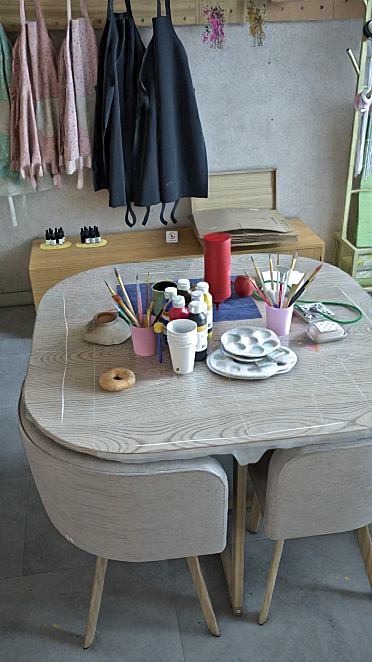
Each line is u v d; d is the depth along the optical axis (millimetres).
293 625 1749
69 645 1714
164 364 1601
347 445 1358
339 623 1750
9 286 3549
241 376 1513
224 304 1893
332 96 3320
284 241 3154
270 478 1412
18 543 2038
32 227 3402
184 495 1338
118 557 1459
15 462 2392
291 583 1872
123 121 3114
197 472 1311
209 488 1338
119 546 1428
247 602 1818
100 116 3062
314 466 1368
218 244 1709
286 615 1777
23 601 1843
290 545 1999
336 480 1402
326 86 3289
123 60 2974
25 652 1699
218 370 1539
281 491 1401
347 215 3523
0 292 3558
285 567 1924
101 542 1435
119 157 3137
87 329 1721
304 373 1545
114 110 3011
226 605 1811
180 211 3497
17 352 3130
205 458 1334
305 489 1405
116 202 3251
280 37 3131
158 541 1417
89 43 2917
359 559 1943
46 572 1933
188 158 3280
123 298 1951
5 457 2420
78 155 3110
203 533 1422
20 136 3004
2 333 3311
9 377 2927
